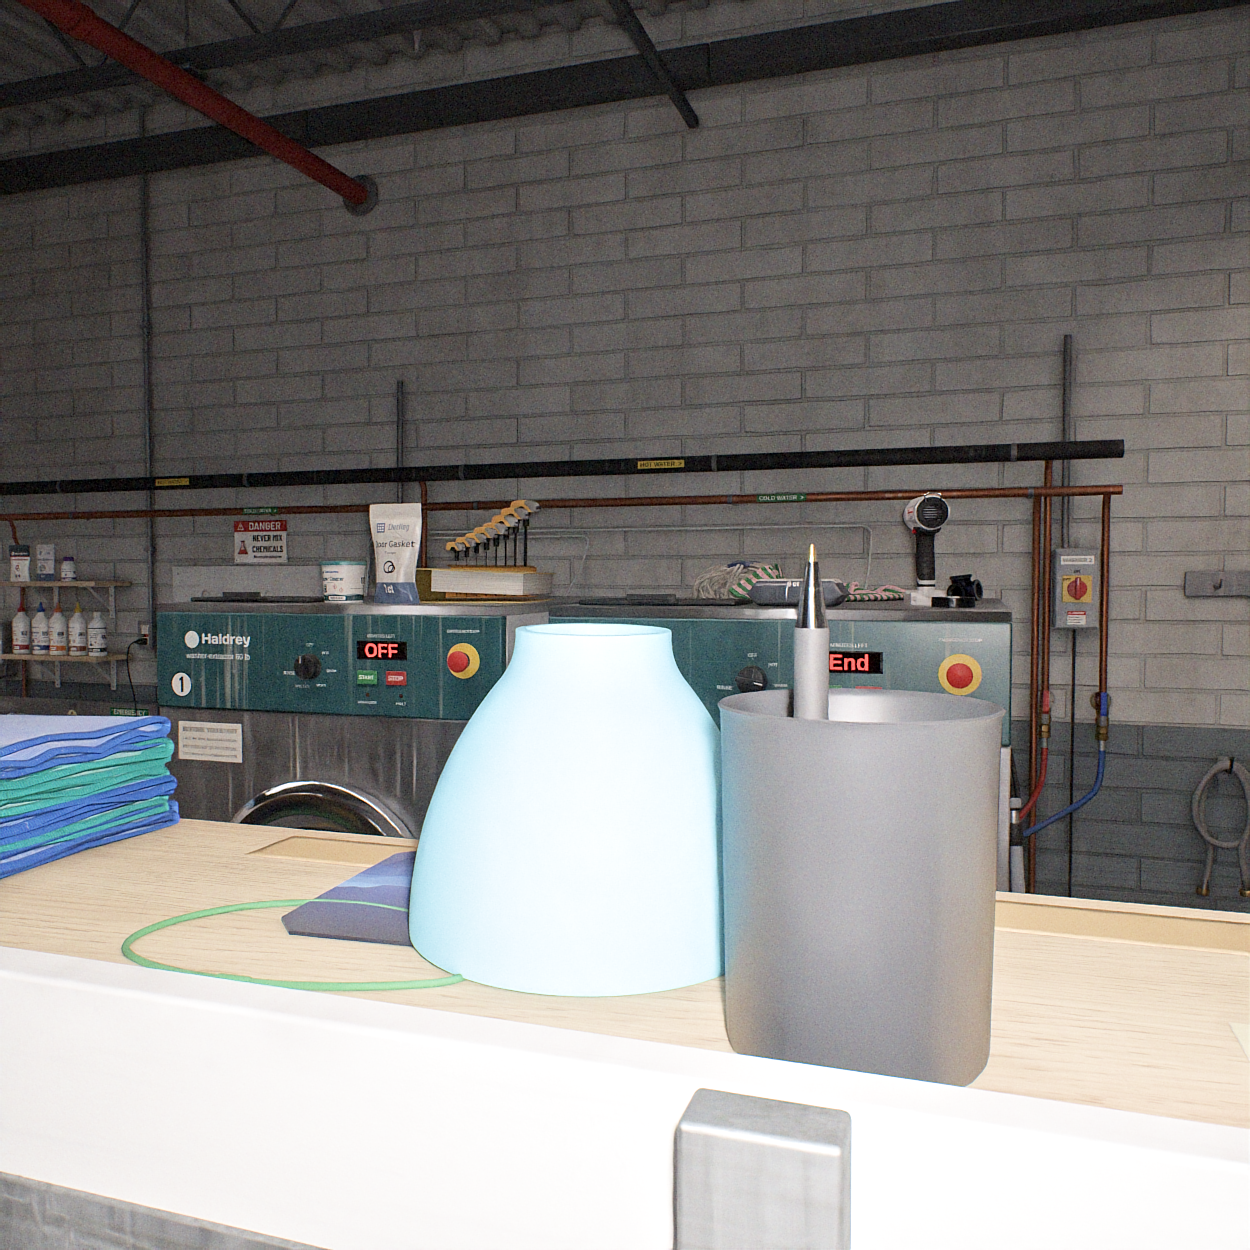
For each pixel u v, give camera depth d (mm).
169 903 439
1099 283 3112
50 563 4224
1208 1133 220
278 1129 281
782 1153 218
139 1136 296
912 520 2097
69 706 4344
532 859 346
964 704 319
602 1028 317
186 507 4192
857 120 3312
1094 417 3130
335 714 2228
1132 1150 215
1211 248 3014
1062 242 3137
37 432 4426
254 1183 284
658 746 363
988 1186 223
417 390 3847
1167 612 3084
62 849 504
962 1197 225
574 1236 255
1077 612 3074
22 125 4385
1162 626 3091
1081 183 3116
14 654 4272
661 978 345
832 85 3332
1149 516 3090
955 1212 226
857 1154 232
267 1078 282
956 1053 276
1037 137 3147
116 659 4224
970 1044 280
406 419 3862
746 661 1927
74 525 4378
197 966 368
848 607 1932
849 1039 271
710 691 1951
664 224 3523
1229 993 344
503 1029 271
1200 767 3073
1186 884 3096
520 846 348
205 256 4118
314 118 3822
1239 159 2983
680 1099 245
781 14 3375
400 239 3841
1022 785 3234
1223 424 3023
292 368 4010
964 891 274
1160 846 3115
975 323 3226
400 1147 269
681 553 3548
